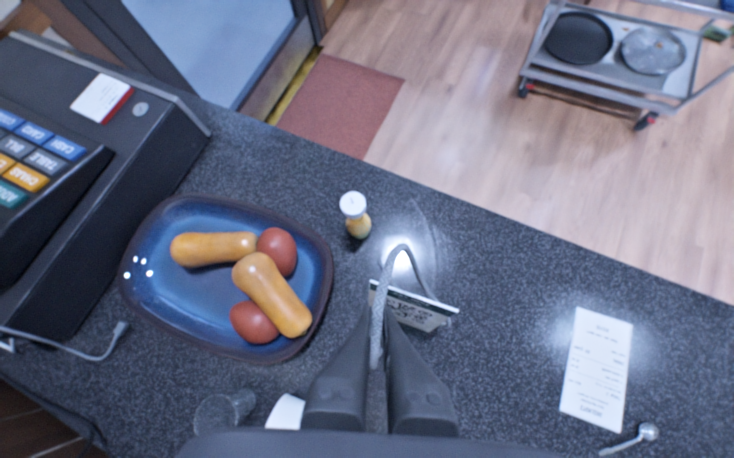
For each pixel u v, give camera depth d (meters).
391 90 1.652
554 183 1.431
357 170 0.493
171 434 0.398
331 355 0.413
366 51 1.752
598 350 0.391
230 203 0.455
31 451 0.371
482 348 0.402
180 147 0.479
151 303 0.427
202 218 0.475
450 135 1.548
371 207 0.472
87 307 0.445
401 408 0.080
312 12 1.613
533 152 1.486
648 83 1.337
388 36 1.773
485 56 1.679
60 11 0.726
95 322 0.450
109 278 0.459
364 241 0.457
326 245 0.421
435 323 0.352
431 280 0.433
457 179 1.473
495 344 0.402
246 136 0.529
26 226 0.353
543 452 0.068
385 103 1.630
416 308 0.324
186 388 0.414
